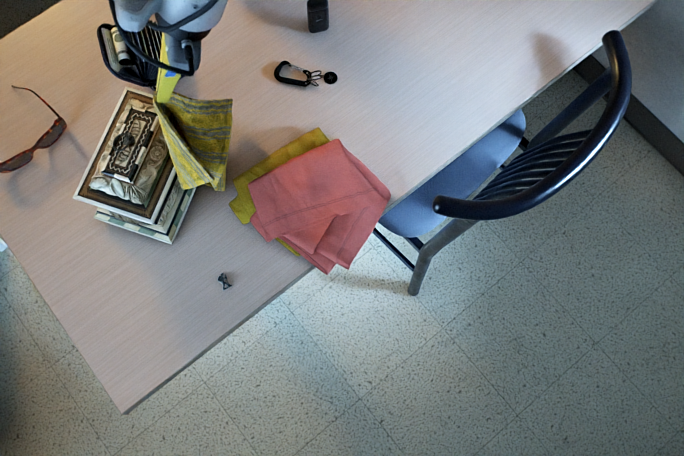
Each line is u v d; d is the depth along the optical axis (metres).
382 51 1.124
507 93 1.101
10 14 1.984
